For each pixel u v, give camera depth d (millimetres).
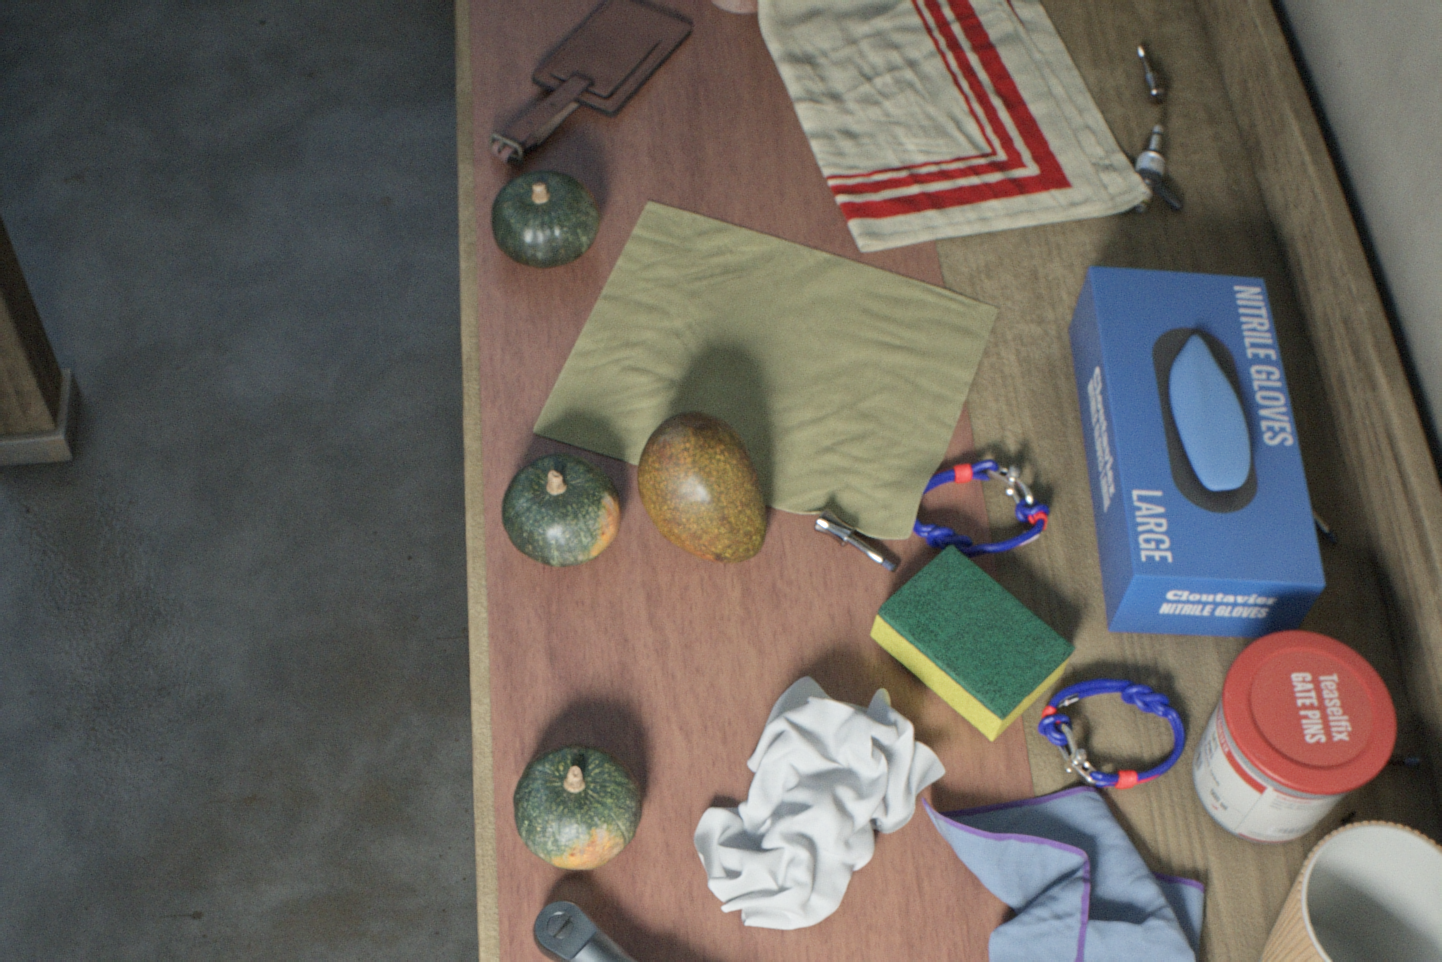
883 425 1152
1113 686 1071
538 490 1081
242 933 1981
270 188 2363
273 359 2257
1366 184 1137
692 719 1079
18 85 2452
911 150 1235
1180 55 1283
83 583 2142
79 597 2135
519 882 1043
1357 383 1110
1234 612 1071
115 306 2294
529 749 1073
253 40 2471
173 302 2294
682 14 1293
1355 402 1116
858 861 1035
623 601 1108
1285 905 958
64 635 2117
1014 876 1026
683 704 1082
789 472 1139
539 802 1007
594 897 1039
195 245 2329
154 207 2356
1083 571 1116
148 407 2234
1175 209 1219
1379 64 1089
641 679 1089
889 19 1285
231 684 2090
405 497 2179
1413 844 934
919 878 1042
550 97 1241
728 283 1195
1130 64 1278
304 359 2256
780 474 1139
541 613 1105
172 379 2249
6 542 2165
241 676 2094
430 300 2288
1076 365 1164
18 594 2138
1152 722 1078
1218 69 1279
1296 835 1037
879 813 1041
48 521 2175
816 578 1113
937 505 1132
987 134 1243
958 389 1163
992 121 1248
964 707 1066
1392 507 1079
